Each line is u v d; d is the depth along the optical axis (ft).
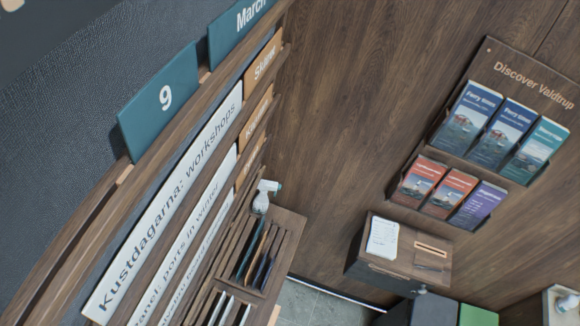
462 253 3.979
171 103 1.086
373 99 2.872
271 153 3.944
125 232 1.297
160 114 1.041
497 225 3.359
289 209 4.694
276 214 4.301
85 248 0.790
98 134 0.913
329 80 2.907
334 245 4.987
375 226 3.832
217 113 1.623
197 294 2.777
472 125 2.493
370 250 3.625
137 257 1.251
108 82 0.870
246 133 2.382
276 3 1.765
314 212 4.520
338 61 2.730
